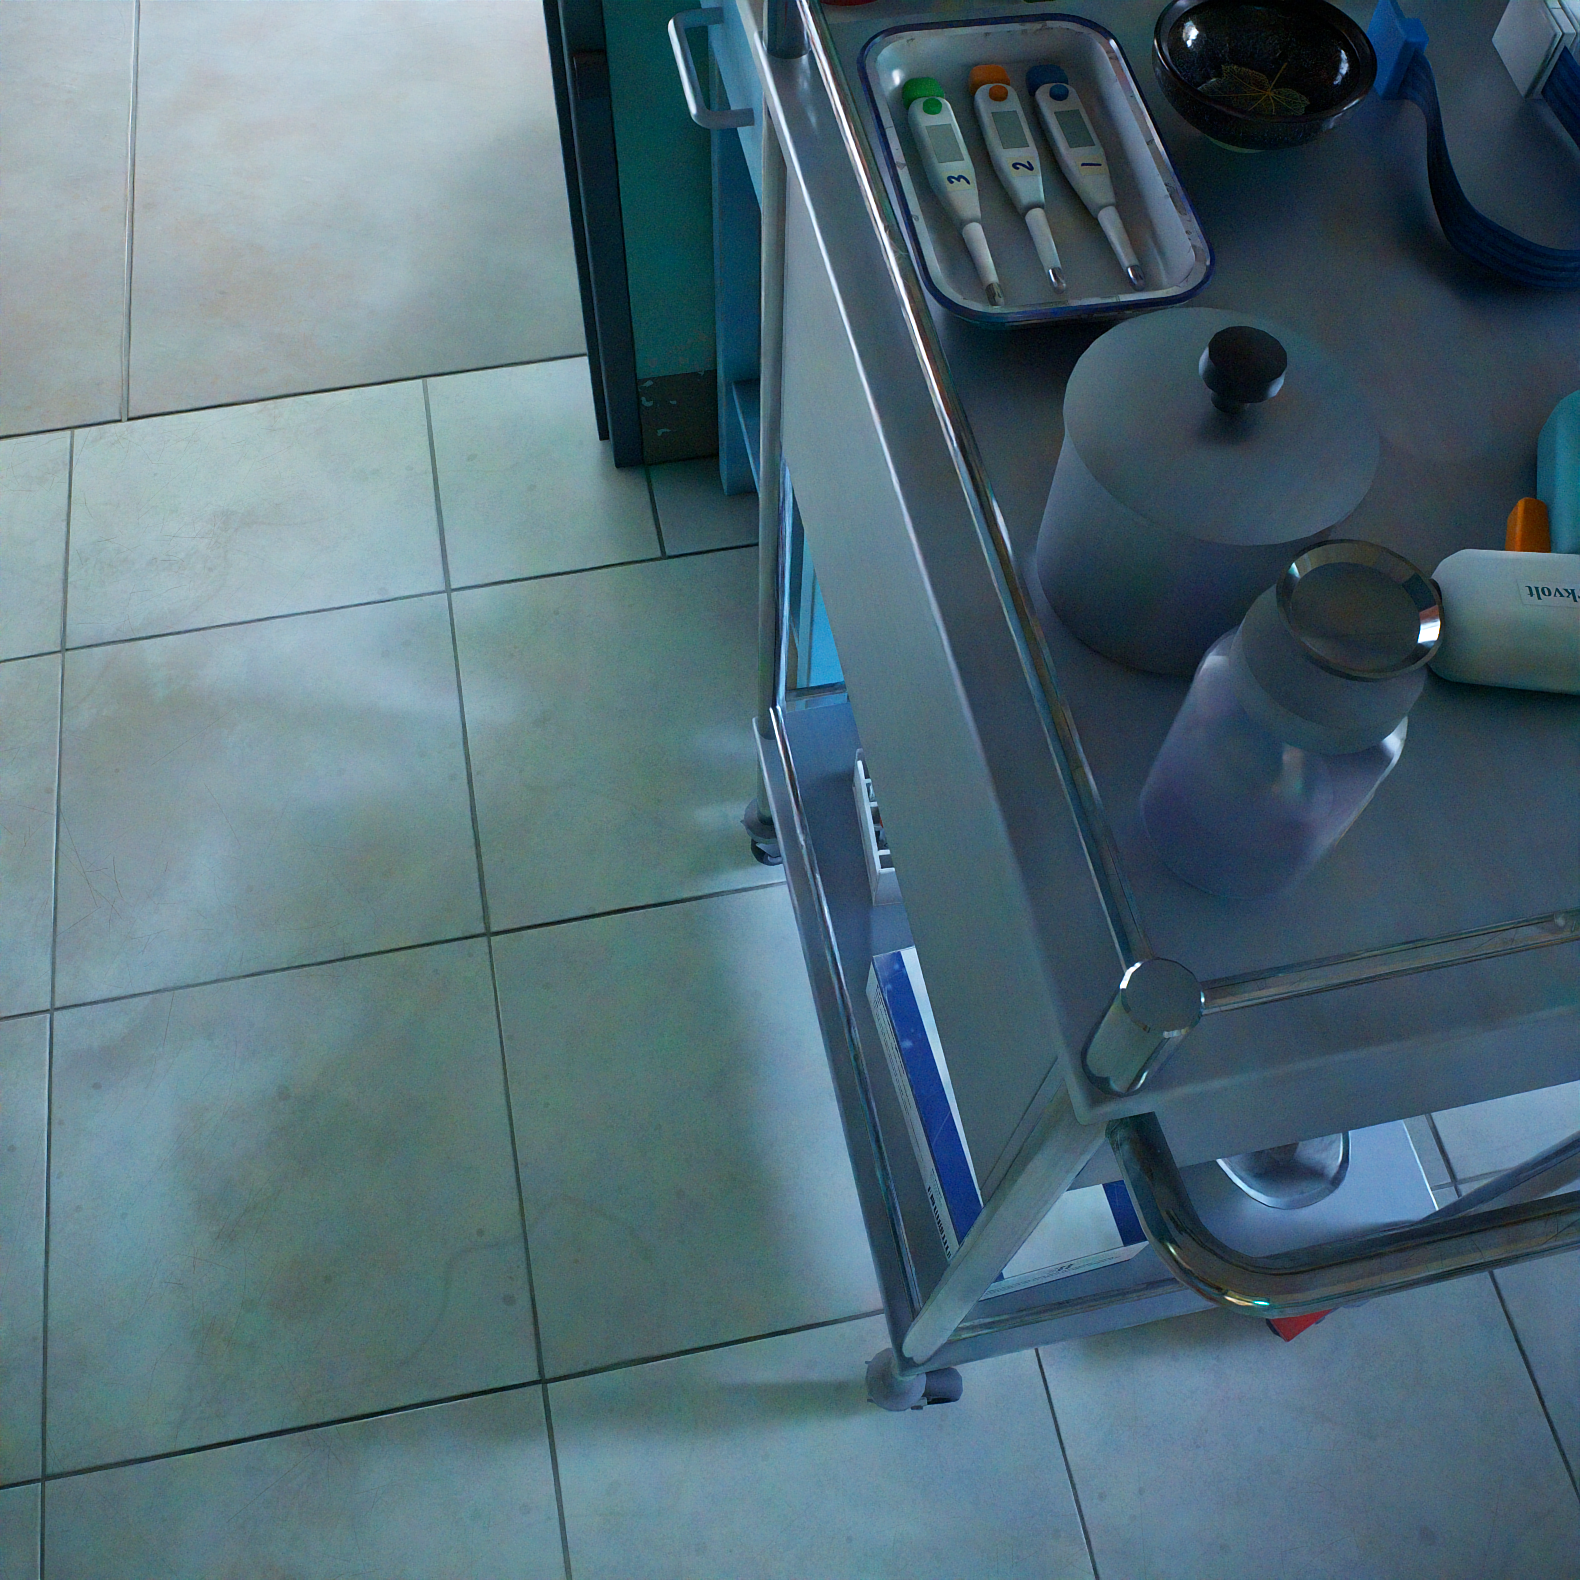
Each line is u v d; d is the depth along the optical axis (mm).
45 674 1510
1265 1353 1217
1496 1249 452
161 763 1463
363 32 2023
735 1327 1219
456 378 1715
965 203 599
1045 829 477
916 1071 999
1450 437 562
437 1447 1170
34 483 1630
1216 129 605
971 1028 629
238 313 1760
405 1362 1200
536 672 1523
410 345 1739
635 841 1432
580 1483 1160
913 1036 1010
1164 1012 390
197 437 1666
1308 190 629
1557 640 477
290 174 1880
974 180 607
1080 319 575
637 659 1533
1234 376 429
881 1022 1059
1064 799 483
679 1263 1243
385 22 2035
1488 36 685
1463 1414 1195
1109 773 488
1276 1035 445
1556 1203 460
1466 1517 1158
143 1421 1173
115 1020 1334
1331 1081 586
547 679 1519
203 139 1911
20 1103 1295
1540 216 625
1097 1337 1221
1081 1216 954
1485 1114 1318
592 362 1565
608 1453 1171
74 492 1625
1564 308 598
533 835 1433
